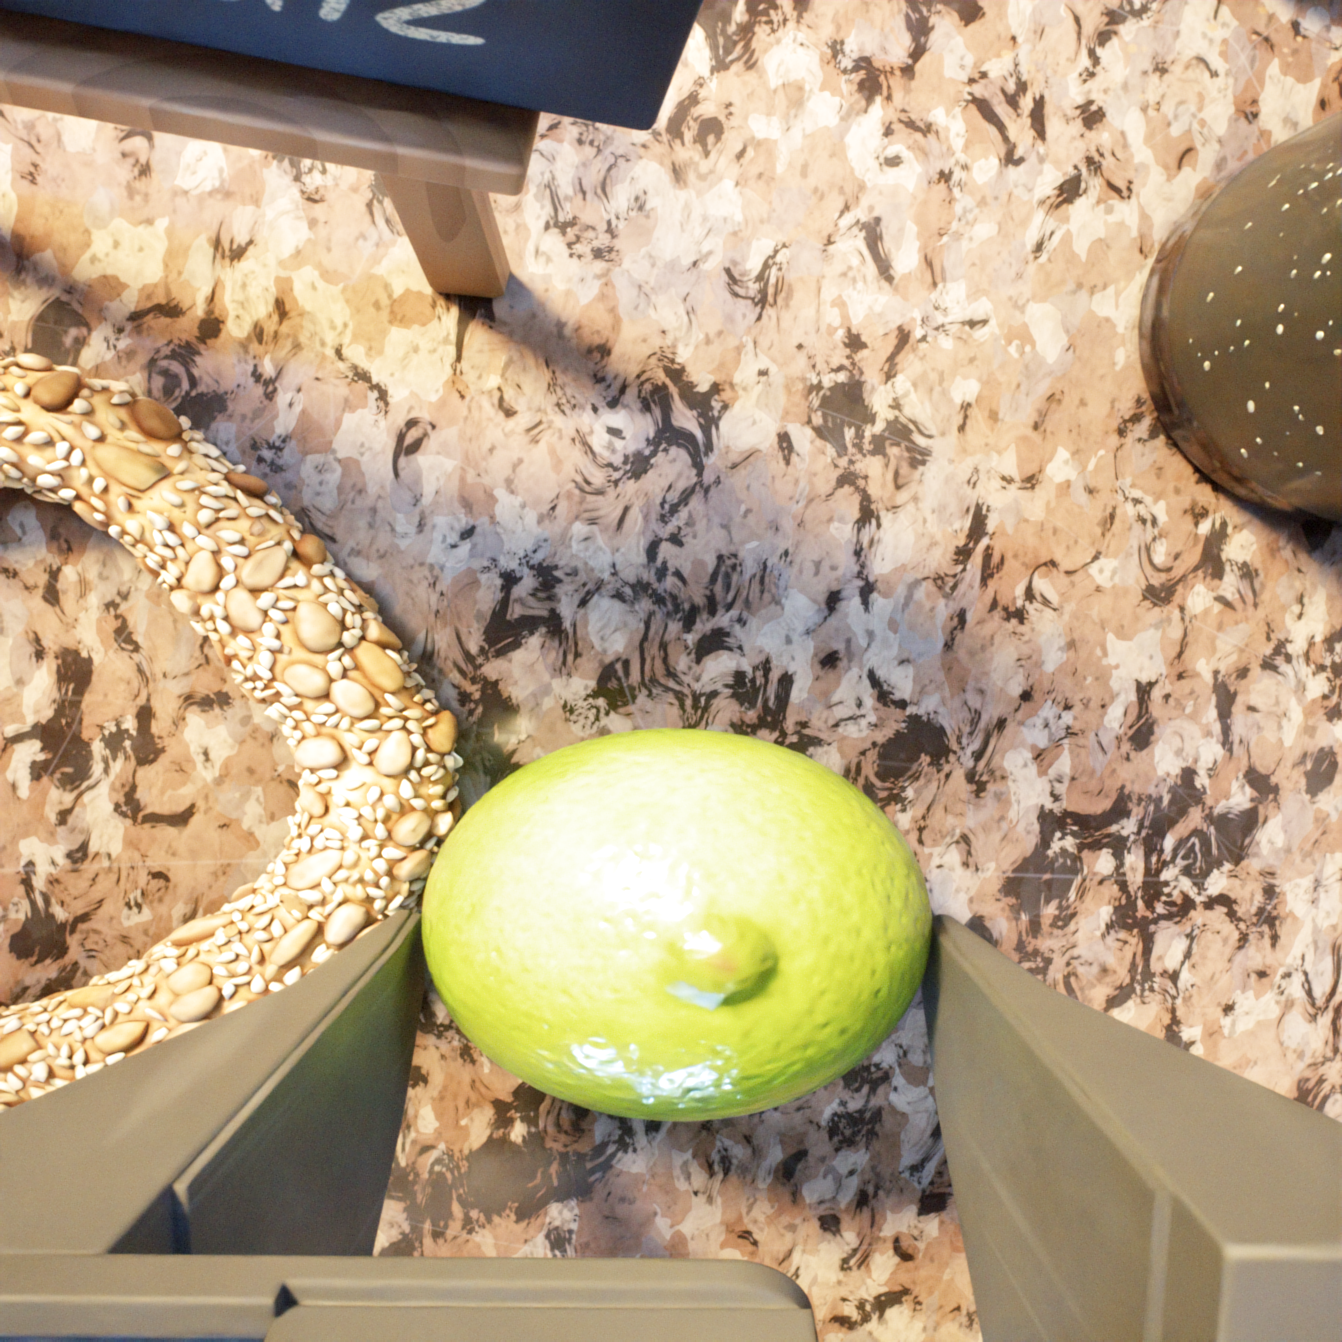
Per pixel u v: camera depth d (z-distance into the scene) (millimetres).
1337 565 202
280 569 166
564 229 181
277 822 185
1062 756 200
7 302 173
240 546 164
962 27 185
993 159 188
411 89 124
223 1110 107
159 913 184
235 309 177
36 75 118
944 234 188
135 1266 84
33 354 166
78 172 172
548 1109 195
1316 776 206
